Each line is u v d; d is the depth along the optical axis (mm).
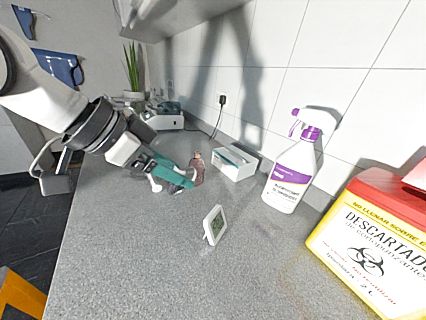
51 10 1345
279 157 354
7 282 347
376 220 207
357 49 303
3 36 106
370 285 226
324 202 396
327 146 382
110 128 157
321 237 279
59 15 1381
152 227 304
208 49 737
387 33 268
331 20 329
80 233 274
